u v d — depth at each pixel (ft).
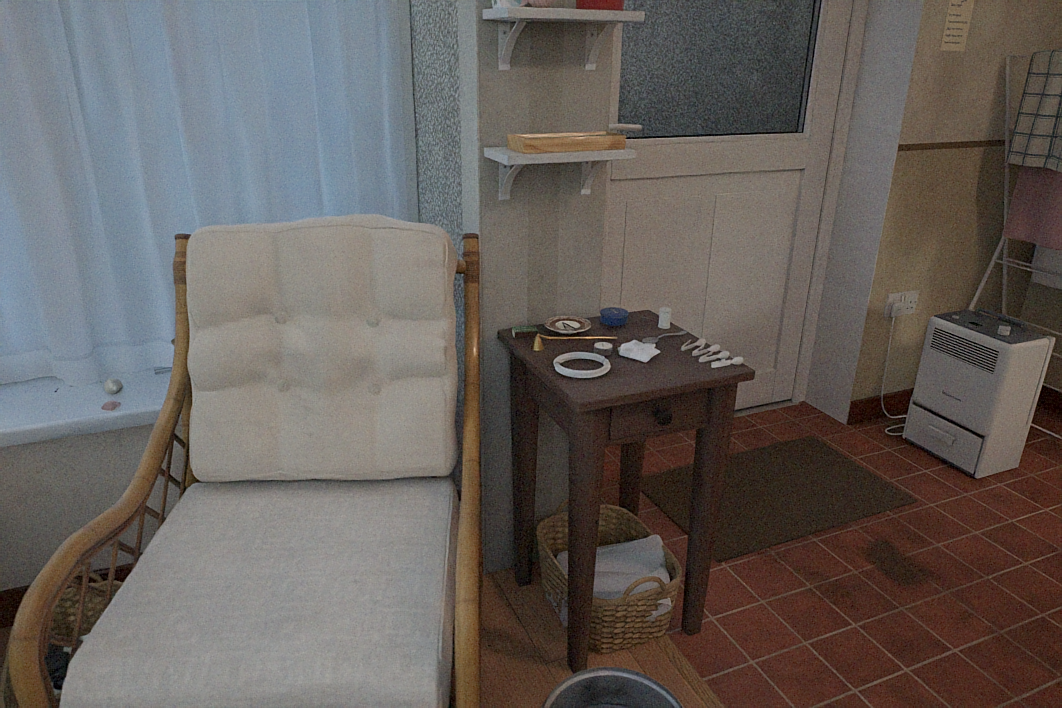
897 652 5.645
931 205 8.370
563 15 4.555
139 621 3.746
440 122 5.834
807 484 7.786
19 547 5.646
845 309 8.834
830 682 5.370
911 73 7.607
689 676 5.408
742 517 7.232
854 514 7.298
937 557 6.714
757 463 8.178
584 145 4.977
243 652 3.563
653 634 5.704
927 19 7.444
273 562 4.206
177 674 3.476
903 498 7.568
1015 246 9.188
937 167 8.203
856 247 8.554
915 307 8.813
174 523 4.528
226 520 4.553
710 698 5.226
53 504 5.635
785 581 6.390
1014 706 5.184
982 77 8.003
